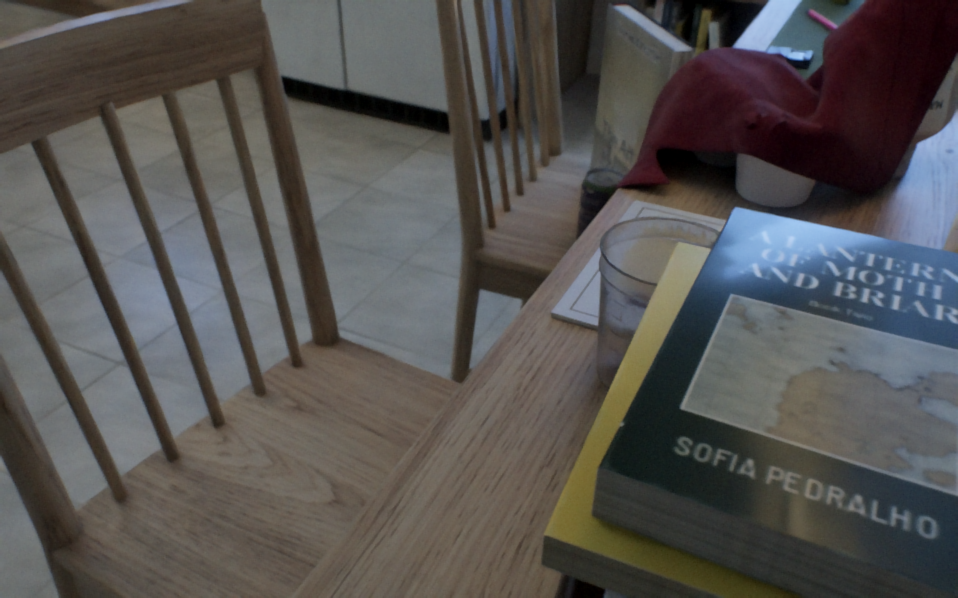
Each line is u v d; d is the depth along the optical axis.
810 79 0.811
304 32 2.735
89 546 0.814
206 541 0.820
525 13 2.600
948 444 0.272
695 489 0.252
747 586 0.253
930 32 0.736
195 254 2.104
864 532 0.242
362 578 0.429
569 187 1.458
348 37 2.671
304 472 0.895
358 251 2.140
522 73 1.383
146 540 0.821
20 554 1.365
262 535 0.827
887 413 0.283
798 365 0.302
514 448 0.507
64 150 2.553
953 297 0.340
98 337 1.821
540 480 0.486
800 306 0.333
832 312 0.330
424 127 2.795
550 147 1.554
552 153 1.560
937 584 0.228
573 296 0.635
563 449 0.507
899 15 0.732
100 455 0.831
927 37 0.738
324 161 2.561
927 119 0.784
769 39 1.166
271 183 2.431
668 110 0.819
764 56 0.807
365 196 2.385
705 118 0.776
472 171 1.218
